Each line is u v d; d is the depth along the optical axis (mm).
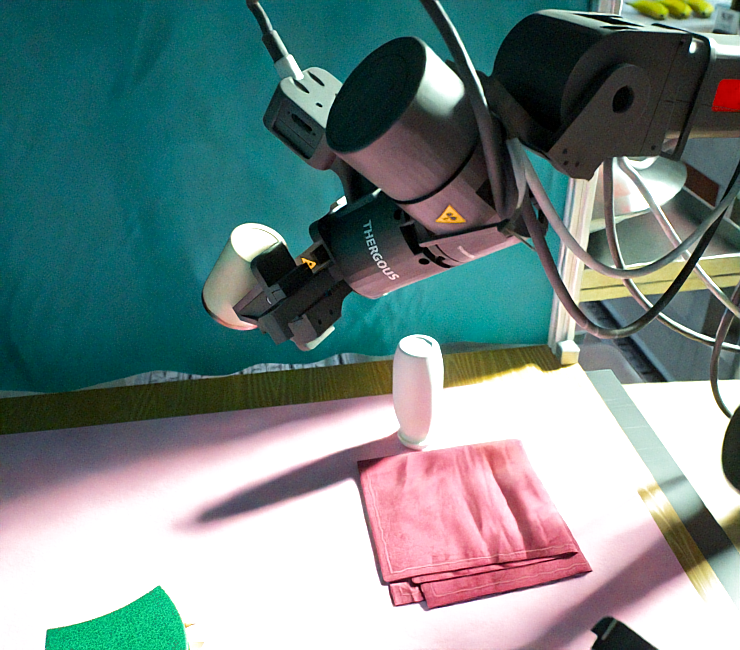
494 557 570
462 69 312
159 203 688
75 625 502
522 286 783
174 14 603
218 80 644
